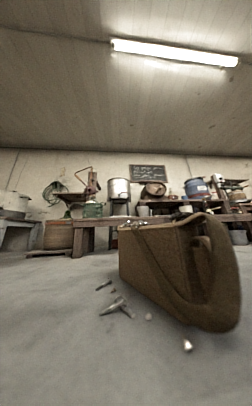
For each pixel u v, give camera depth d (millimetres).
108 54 990
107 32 881
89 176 1365
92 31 873
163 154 2275
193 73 1135
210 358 155
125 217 949
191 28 880
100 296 318
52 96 1271
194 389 126
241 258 636
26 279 468
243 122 1693
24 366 155
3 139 1801
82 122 1584
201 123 1679
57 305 287
